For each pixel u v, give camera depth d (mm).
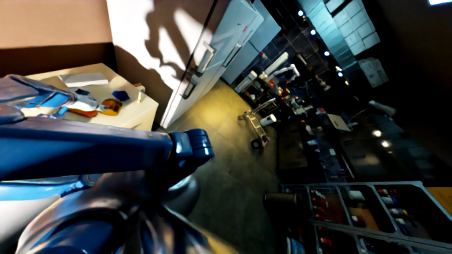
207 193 1540
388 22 1552
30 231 231
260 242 1681
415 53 1505
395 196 1583
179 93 981
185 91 944
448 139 1593
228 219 1552
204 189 1540
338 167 2313
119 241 267
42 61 660
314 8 1690
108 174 327
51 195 264
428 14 1114
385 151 1750
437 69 1390
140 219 217
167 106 1177
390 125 1918
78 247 194
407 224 1398
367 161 1823
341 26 1733
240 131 2625
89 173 174
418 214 1390
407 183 1349
